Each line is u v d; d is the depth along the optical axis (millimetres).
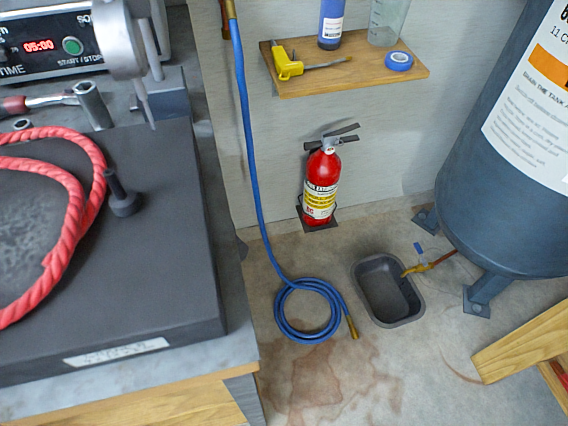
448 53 928
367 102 996
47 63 485
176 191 319
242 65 615
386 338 1177
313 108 967
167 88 415
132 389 272
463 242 1039
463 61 961
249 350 290
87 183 325
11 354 234
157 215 303
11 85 512
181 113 443
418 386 1087
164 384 276
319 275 1317
